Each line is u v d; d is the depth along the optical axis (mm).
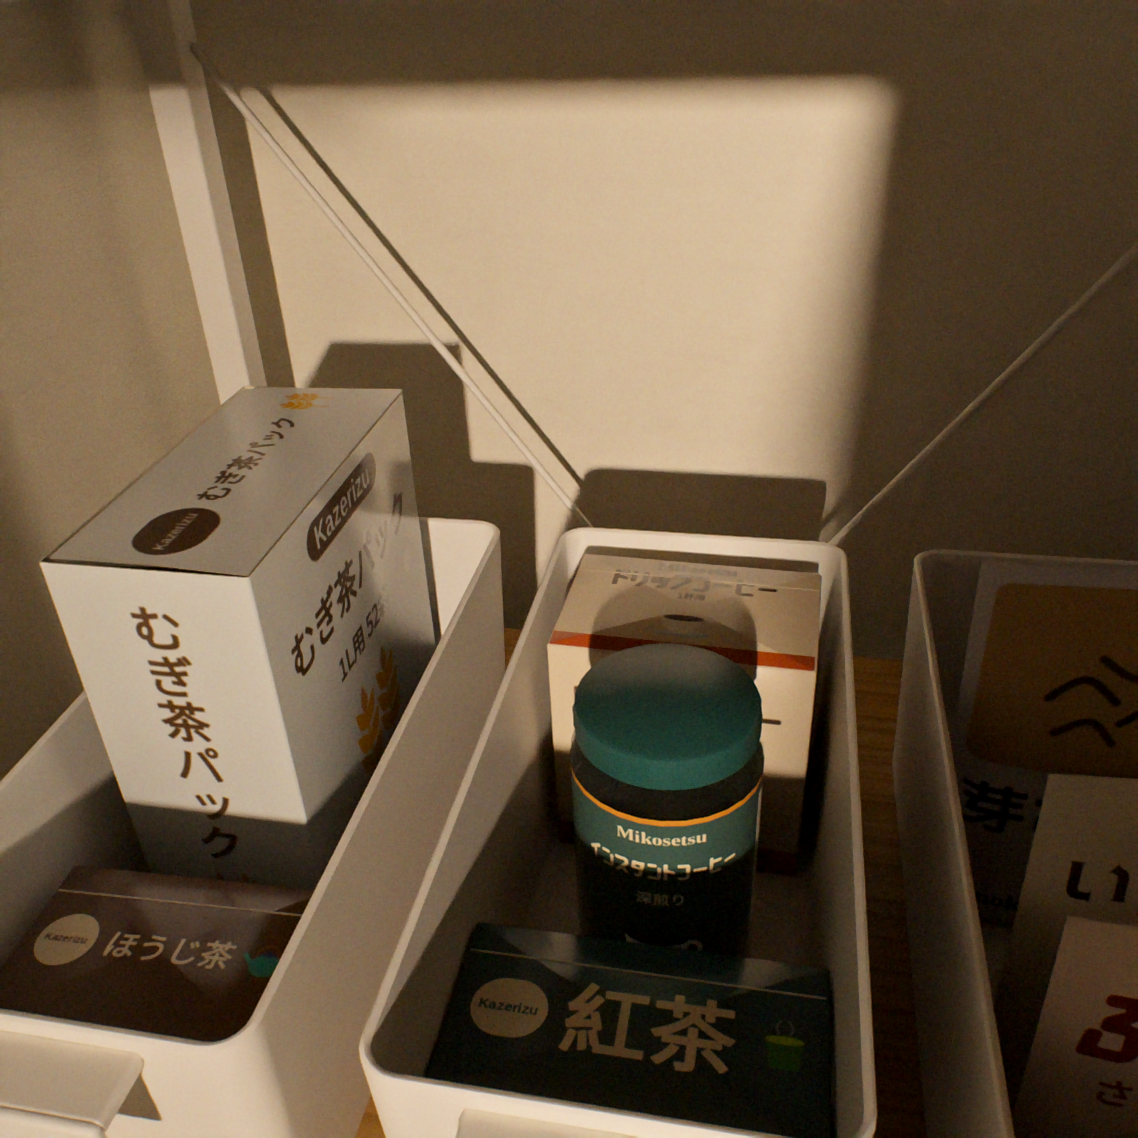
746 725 347
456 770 458
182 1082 284
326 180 567
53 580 347
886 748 534
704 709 355
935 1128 342
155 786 392
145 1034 278
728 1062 315
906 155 506
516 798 418
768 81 501
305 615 374
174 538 351
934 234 522
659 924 374
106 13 509
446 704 432
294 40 532
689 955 348
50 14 472
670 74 507
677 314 568
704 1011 330
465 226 565
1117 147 487
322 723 394
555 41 509
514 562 673
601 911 385
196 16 535
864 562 625
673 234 546
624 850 360
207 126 504
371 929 364
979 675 384
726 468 610
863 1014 274
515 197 552
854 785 345
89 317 512
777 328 562
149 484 386
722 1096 306
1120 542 588
